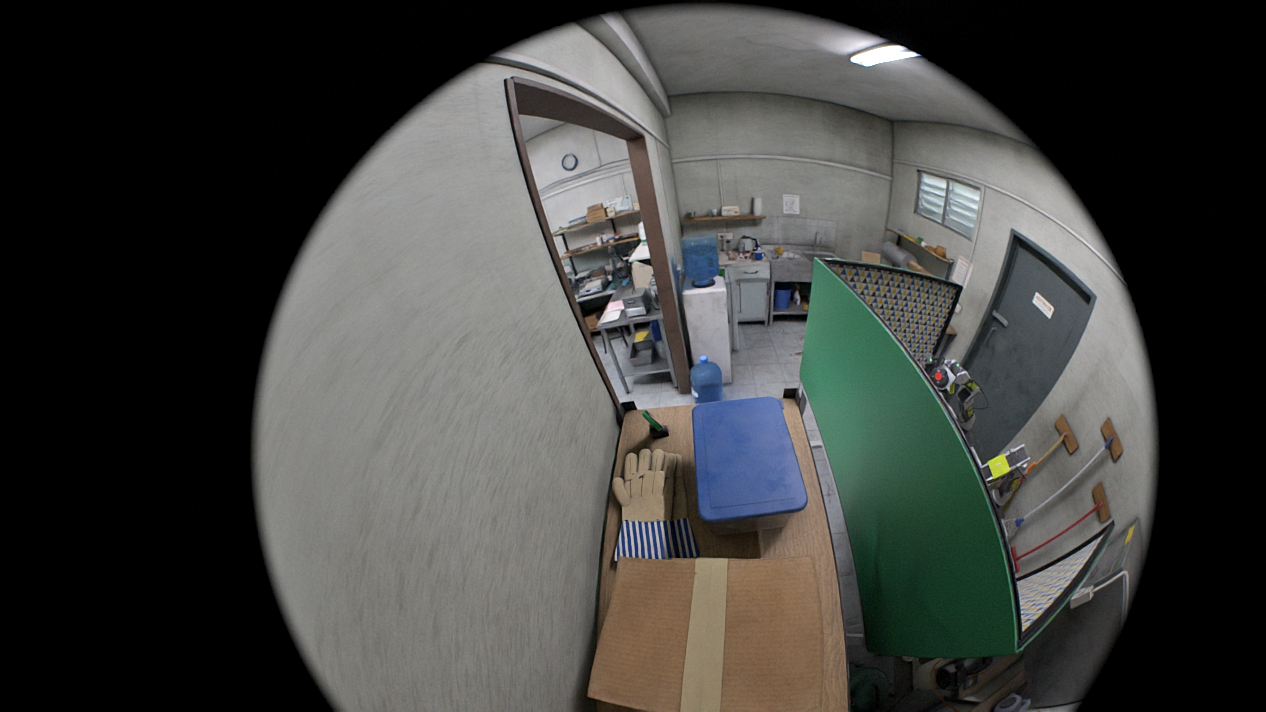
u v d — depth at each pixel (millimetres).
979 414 1774
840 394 947
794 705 222
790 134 1501
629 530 513
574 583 423
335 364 63
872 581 736
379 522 113
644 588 367
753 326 3225
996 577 259
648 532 511
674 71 587
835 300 834
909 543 556
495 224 216
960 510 381
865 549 803
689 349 2723
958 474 390
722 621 313
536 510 355
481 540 239
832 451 1086
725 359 2410
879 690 806
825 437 1155
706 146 1715
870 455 766
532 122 844
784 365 2759
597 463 581
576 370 500
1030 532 1050
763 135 1557
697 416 527
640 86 572
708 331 2166
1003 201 526
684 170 1969
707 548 505
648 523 522
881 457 700
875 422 718
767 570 356
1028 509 1106
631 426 691
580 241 2581
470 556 217
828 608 415
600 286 2572
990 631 233
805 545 486
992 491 799
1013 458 553
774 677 249
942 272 1707
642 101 682
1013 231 626
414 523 153
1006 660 743
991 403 1593
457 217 149
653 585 370
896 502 626
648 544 498
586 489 520
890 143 1244
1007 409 1398
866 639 725
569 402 473
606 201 2200
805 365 1311
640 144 885
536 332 362
